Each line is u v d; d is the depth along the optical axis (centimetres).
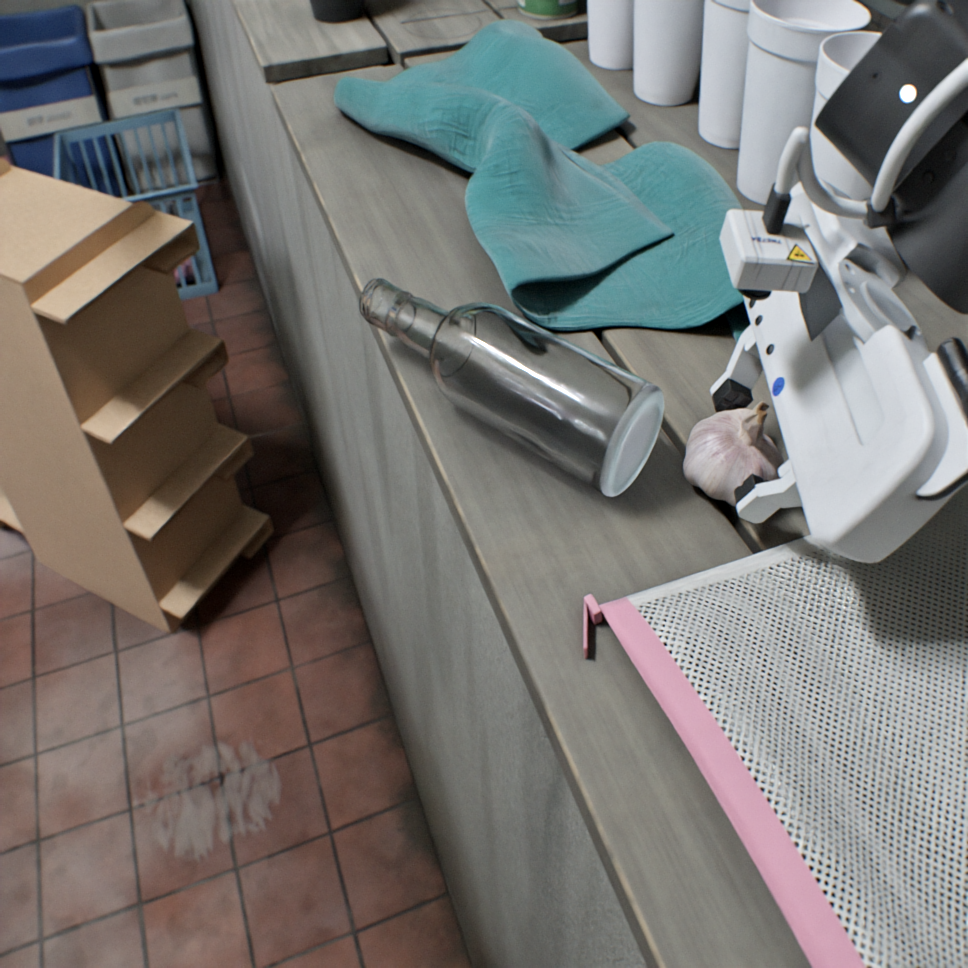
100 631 161.0
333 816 137.8
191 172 217.6
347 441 116.8
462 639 67.6
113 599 164.0
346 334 90.5
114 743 145.8
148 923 126.2
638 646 41.3
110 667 155.8
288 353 196.0
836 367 40.7
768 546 46.9
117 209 128.4
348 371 96.6
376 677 154.8
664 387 55.9
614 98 85.8
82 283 115.2
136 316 129.9
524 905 69.4
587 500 49.1
